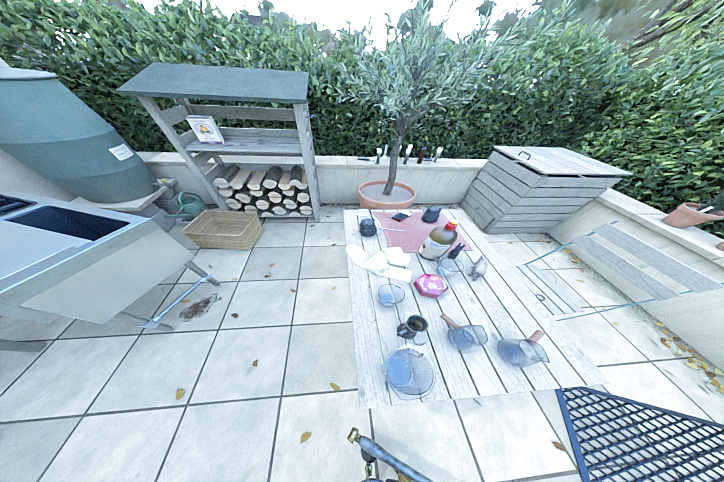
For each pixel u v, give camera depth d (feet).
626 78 5.543
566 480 2.598
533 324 1.892
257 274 4.790
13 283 1.850
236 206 5.716
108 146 4.137
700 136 4.817
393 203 5.093
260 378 3.248
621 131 5.793
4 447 2.557
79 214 2.819
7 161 4.227
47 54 4.498
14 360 3.254
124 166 4.453
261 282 4.623
